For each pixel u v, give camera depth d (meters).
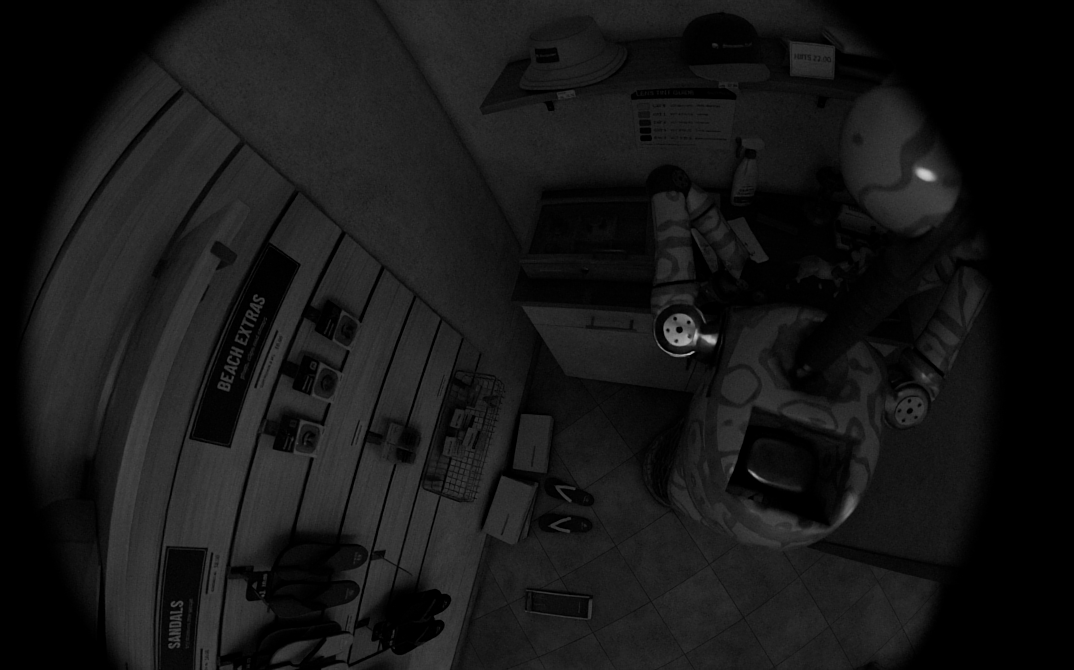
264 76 0.421
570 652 1.357
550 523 1.621
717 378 0.379
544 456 1.669
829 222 0.737
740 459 0.376
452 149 1.003
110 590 0.160
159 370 0.224
